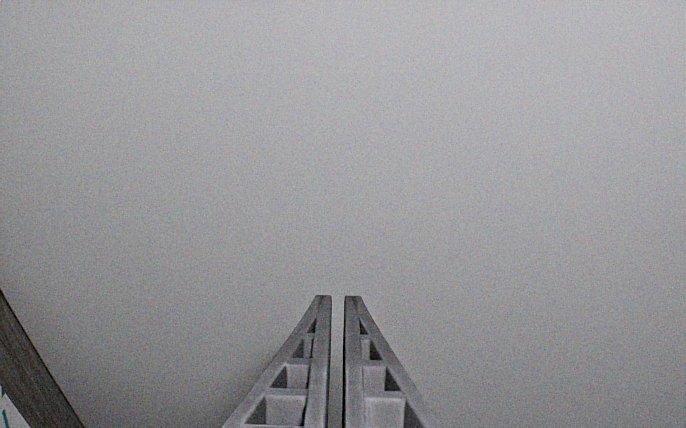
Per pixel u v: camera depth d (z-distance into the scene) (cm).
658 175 34.9
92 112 38.6
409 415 13.7
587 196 36.4
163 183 40.8
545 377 45.1
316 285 43.5
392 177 37.9
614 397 45.2
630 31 30.8
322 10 32.9
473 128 35.3
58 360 53.5
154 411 55.1
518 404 47.1
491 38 32.3
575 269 39.4
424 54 33.3
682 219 36.2
